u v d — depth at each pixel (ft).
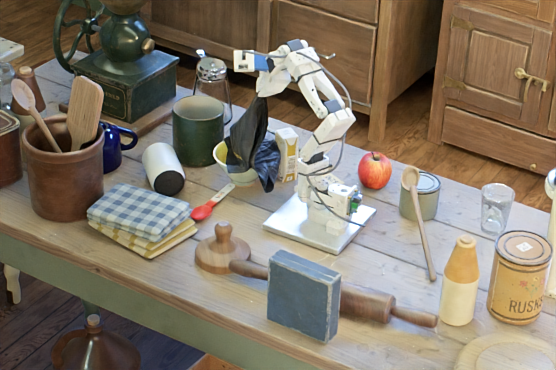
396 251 6.896
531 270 6.259
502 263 6.283
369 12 12.255
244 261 6.358
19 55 8.553
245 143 6.995
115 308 6.678
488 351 6.111
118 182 7.053
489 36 12.296
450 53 12.549
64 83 8.024
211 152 7.339
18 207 6.648
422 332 6.267
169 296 6.207
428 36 13.540
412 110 13.836
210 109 7.501
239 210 7.005
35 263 6.793
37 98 6.938
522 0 11.968
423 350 6.135
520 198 12.465
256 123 7.055
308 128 13.072
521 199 12.450
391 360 6.023
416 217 7.183
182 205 6.660
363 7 12.257
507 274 6.288
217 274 6.419
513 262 6.234
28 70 6.862
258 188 7.254
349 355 6.003
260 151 7.234
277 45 12.884
